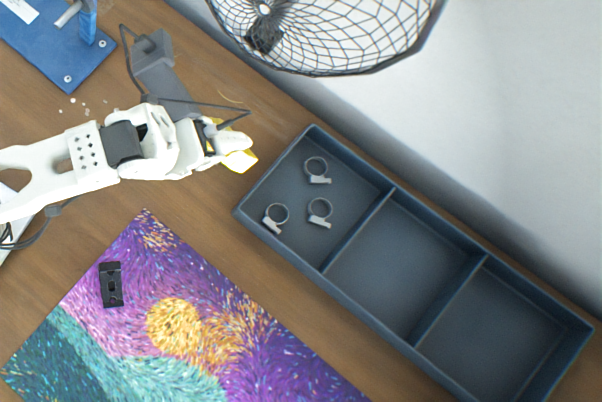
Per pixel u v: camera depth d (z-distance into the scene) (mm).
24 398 752
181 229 805
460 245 785
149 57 556
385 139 818
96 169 511
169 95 557
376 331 763
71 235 804
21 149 546
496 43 589
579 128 602
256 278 788
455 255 792
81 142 520
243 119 844
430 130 744
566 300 780
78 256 797
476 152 720
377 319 737
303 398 750
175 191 819
